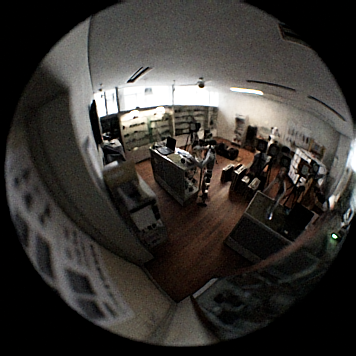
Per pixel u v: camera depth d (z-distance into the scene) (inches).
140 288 20.20
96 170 20.96
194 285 35.57
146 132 145.42
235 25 8.19
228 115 195.00
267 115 134.49
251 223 36.44
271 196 85.12
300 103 57.89
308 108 54.25
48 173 8.98
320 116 45.26
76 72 8.26
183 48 29.62
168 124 163.00
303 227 21.43
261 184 90.67
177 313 12.31
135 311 6.96
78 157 13.53
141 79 78.79
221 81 91.17
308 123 77.55
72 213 13.99
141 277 30.19
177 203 87.46
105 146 70.76
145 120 136.31
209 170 70.50
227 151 147.98
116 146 84.90
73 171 13.47
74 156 12.89
